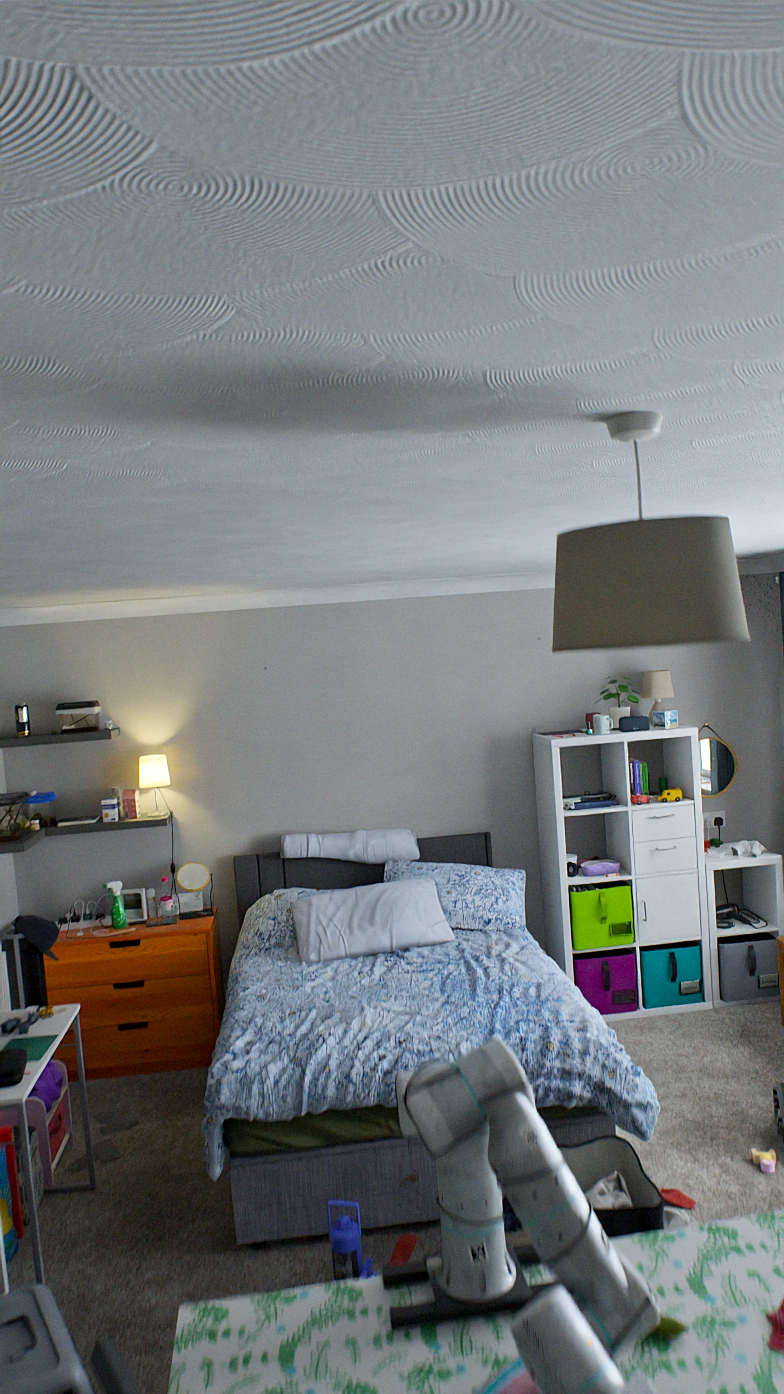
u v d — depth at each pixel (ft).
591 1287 4.606
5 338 3.112
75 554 9.114
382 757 16.700
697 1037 15.051
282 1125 10.257
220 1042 11.433
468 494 7.230
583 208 2.475
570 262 2.835
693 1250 6.401
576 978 15.849
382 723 16.673
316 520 8.039
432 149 2.121
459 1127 4.736
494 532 9.947
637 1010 16.000
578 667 16.989
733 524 10.895
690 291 3.153
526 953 13.601
